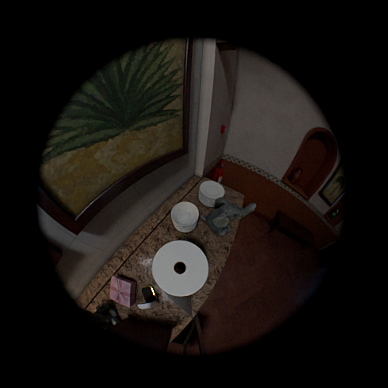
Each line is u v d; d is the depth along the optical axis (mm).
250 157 1102
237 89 522
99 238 246
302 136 362
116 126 162
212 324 360
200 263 232
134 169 312
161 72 118
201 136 627
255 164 1114
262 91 360
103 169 193
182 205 486
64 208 81
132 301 170
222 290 738
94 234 219
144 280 284
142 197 448
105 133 143
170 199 682
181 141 490
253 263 957
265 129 702
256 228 1409
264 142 824
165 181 575
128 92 112
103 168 192
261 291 586
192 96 344
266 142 804
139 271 312
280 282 562
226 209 395
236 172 1418
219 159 1290
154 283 284
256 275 804
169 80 170
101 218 248
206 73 225
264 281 692
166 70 120
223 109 594
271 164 933
